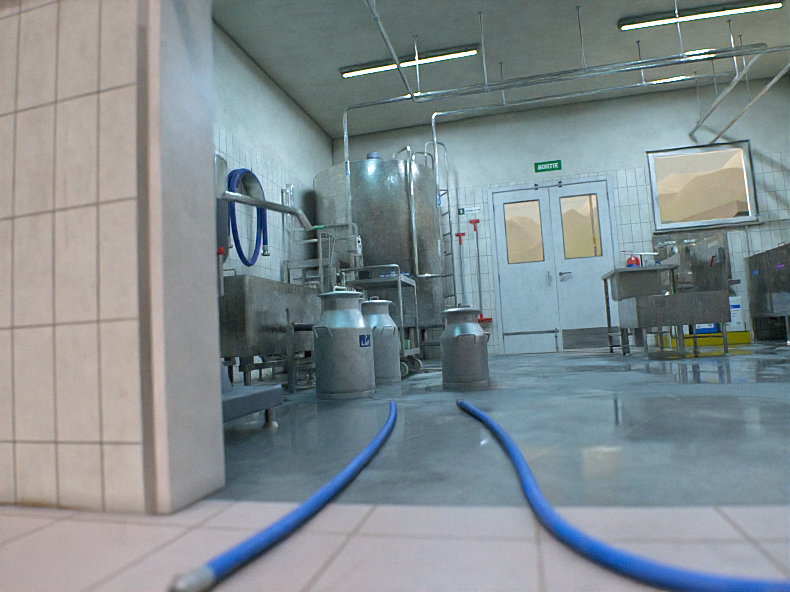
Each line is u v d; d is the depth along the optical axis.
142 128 1.071
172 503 1.010
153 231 1.049
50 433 1.082
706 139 6.682
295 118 6.625
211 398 1.170
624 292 5.582
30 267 1.123
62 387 1.081
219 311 3.166
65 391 1.079
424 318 6.095
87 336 1.073
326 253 6.275
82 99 1.118
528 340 7.077
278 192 5.981
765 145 6.503
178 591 0.645
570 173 7.077
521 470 1.099
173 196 1.090
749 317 6.433
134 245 1.058
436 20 5.059
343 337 2.935
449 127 7.526
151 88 1.074
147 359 1.032
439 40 5.417
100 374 1.059
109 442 1.044
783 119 6.467
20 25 1.181
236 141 5.117
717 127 6.657
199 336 1.145
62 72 1.137
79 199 1.101
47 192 1.124
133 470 1.026
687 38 5.555
